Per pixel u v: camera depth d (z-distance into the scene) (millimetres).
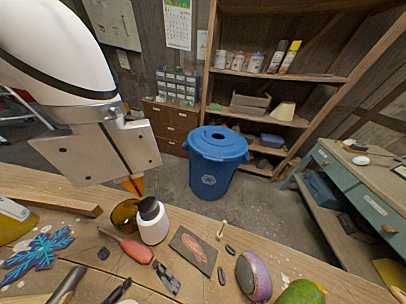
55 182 508
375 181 797
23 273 325
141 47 1587
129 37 1466
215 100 1695
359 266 855
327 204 1101
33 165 1613
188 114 1482
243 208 1398
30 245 360
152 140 217
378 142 1169
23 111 2551
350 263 857
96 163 201
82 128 167
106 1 1365
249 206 1426
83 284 316
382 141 1149
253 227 1254
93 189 494
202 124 1504
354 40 1151
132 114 1919
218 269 340
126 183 249
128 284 304
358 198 823
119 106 180
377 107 1257
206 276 334
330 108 1124
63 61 133
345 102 1413
